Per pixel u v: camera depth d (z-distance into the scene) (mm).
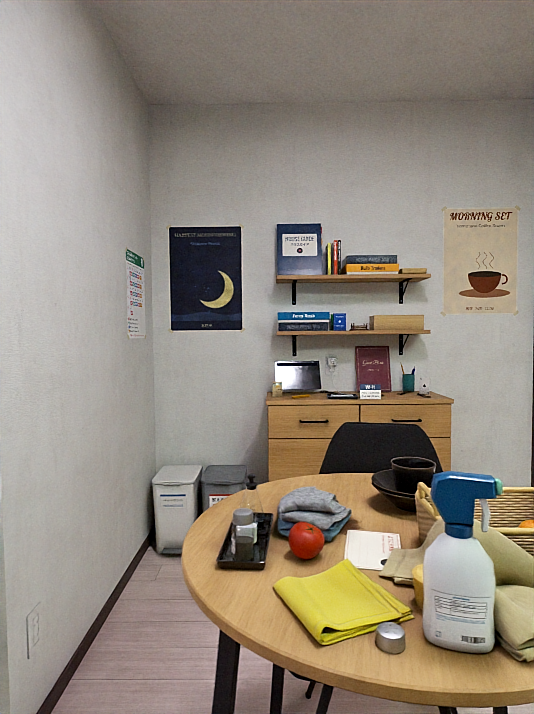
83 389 1613
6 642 1142
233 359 2556
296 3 1745
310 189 2509
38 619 1279
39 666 1295
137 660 1559
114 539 1911
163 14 1797
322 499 879
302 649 570
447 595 559
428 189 2502
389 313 2536
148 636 1683
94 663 1546
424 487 778
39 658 1295
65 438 1470
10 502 1160
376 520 964
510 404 2552
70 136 1527
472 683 512
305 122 2492
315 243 2466
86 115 1661
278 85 2315
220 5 1751
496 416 2556
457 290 2525
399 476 1018
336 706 1357
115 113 1972
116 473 1942
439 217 2508
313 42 1978
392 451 1303
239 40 1960
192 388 2566
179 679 1472
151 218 2525
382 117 2487
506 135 2484
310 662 548
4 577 1134
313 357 2551
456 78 2268
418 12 1800
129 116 2167
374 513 1001
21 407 1215
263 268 2531
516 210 2501
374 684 518
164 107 2496
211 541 872
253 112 2492
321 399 2227
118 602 1901
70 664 1471
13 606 1169
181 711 1345
